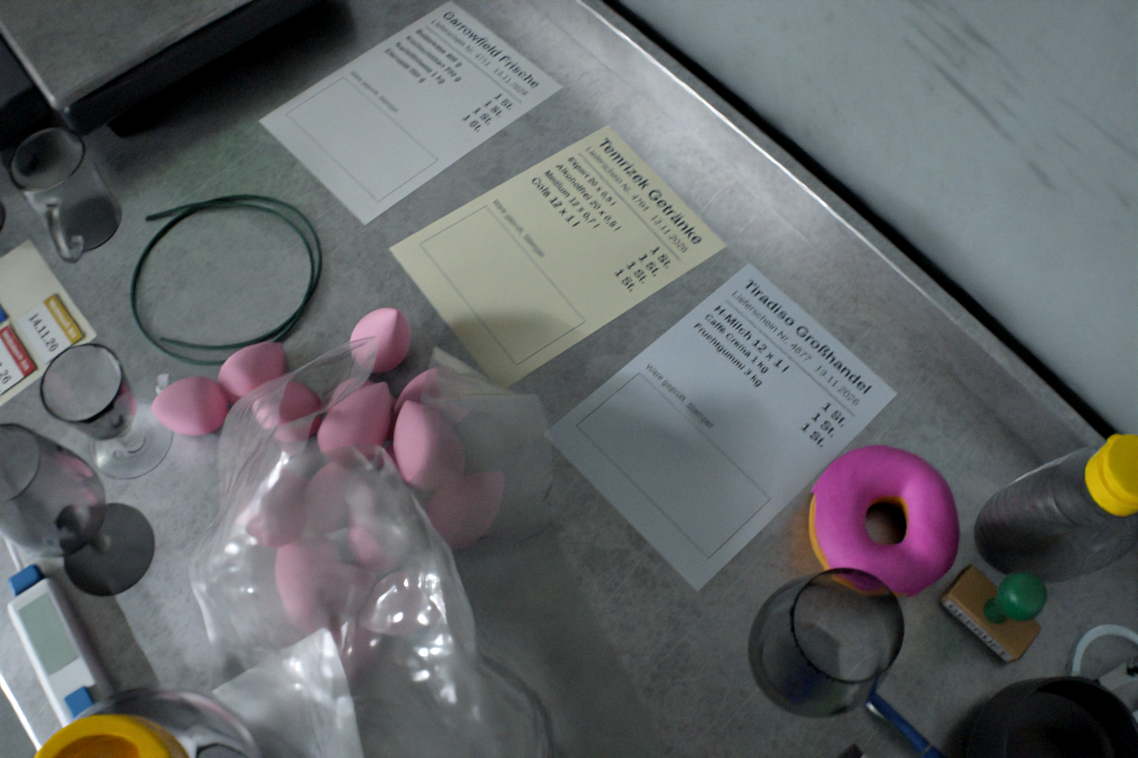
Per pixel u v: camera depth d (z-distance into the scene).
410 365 0.693
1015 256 0.621
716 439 0.669
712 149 0.775
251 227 0.746
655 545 0.634
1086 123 0.514
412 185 0.766
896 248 0.685
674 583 0.622
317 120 0.797
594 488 0.652
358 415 0.601
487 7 0.861
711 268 0.734
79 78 0.726
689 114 0.771
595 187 0.767
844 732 0.578
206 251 0.736
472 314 0.712
